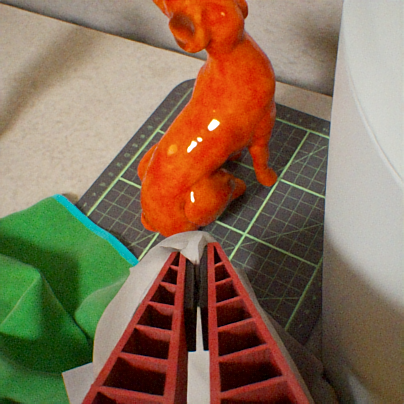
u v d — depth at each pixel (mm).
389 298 133
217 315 111
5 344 282
